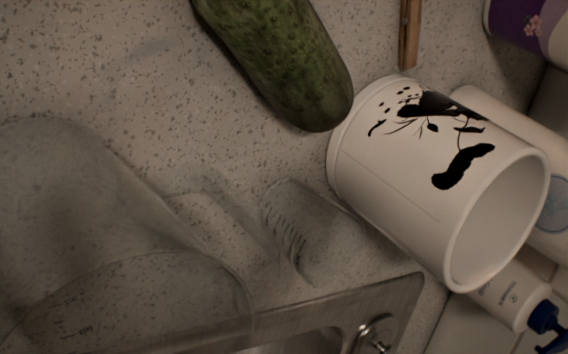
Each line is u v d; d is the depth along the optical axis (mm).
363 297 569
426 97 410
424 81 472
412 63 435
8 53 273
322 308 535
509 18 450
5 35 268
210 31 335
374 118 411
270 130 399
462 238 446
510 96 563
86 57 298
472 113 396
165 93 337
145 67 321
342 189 439
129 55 312
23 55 278
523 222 423
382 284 581
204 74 346
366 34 408
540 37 432
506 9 450
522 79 562
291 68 319
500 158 352
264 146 403
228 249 430
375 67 430
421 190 371
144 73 323
